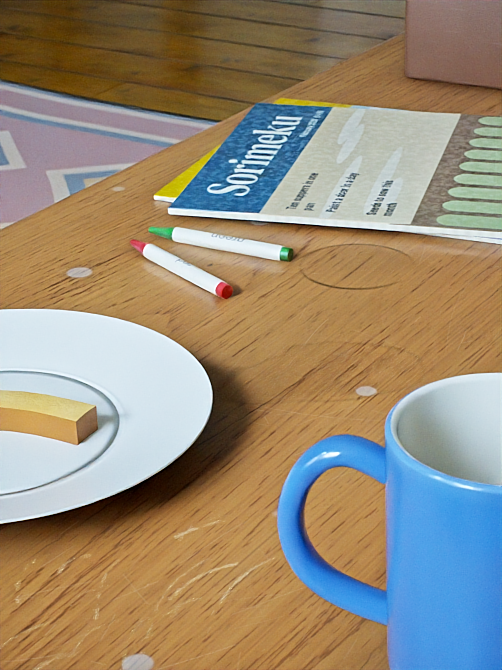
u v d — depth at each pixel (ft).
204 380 2.377
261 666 1.858
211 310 2.754
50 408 2.303
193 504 2.184
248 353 2.600
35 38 9.682
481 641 1.683
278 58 9.157
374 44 9.375
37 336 2.566
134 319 2.729
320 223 3.062
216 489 2.218
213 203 3.143
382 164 3.323
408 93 3.856
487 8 3.791
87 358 2.512
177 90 8.652
